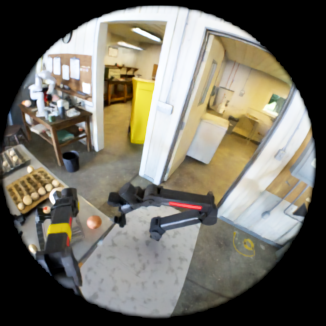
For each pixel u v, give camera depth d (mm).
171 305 479
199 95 1674
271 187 1391
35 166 940
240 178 1546
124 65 5090
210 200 511
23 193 738
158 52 5209
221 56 1748
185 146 2428
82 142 2751
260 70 3901
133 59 5585
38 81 1570
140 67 5853
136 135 3036
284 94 3879
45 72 1599
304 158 1033
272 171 1351
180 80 1375
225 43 2462
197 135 2849
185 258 656
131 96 5788
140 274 563
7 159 879
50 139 1978
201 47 1147
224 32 985
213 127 2625
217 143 2729
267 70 3399
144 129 3002
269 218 1590
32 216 660
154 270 588
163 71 1404
